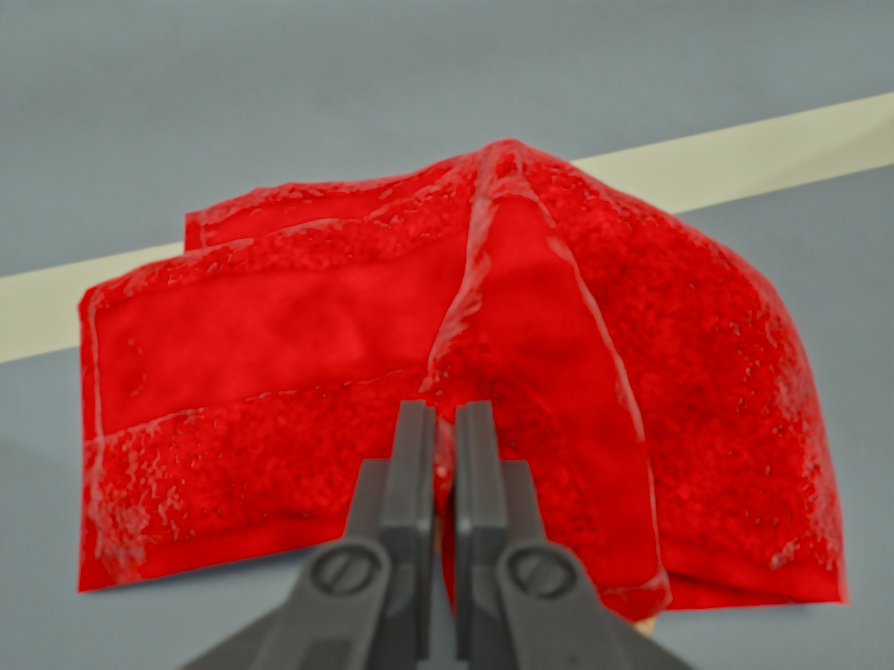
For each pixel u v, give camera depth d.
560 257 0.125
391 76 0.225
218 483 0.138
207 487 0.138
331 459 0.138
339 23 0.238
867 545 0.155
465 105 0.219
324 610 0.069
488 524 0.080
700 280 0.139
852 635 0.146
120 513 0.145
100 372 0.158
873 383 0.174
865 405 0.171
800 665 0.143
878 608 0.148
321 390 0.146
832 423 0.168
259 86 0.223
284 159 0.208
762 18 0.240
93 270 0.188
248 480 0.137
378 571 0.078
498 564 0.077
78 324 0.179
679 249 0.141
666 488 0.133
